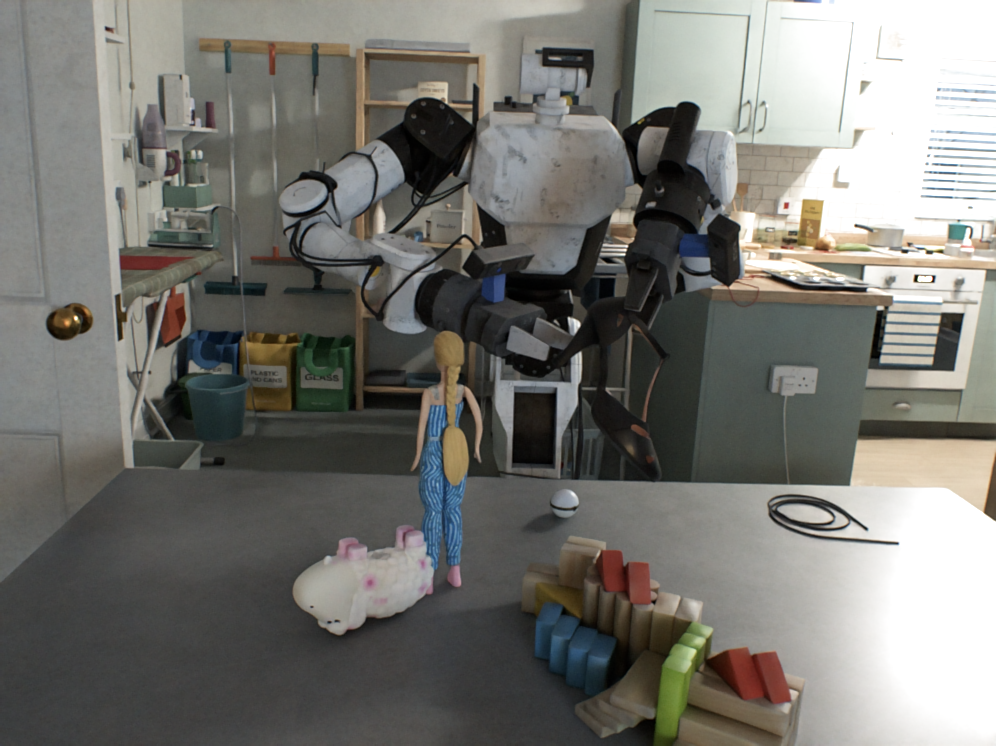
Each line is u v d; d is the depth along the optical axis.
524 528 1.104
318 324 4.479
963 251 3.963
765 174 4.386
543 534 1.088
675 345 3.073
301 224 1.307
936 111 4.394
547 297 1.578
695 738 0.671
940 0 4.207
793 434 2.803
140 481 1.203
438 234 4.121
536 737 0.705
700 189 1.077
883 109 4.329
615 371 4.185
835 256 3.879
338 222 1.372
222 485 1.202
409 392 4.254
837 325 2.716
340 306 4.460
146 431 3.721
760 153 4.358
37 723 0.693
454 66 4.187
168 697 0.735
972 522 1.176
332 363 4.097
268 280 4.409
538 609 0.884
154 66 3.721
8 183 1.346
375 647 0.824
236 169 4.263
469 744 0.693
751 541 1.091
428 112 1.444
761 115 3.989
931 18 4.227
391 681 0.772
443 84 4.070
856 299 2.676
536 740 0.701
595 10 4.151
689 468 2.848
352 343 4.358
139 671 0.769
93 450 1.450
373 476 1.259
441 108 1.454
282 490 1.194
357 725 0.710
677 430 3.013
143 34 3.577
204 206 4.019
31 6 1.271
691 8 3.857
